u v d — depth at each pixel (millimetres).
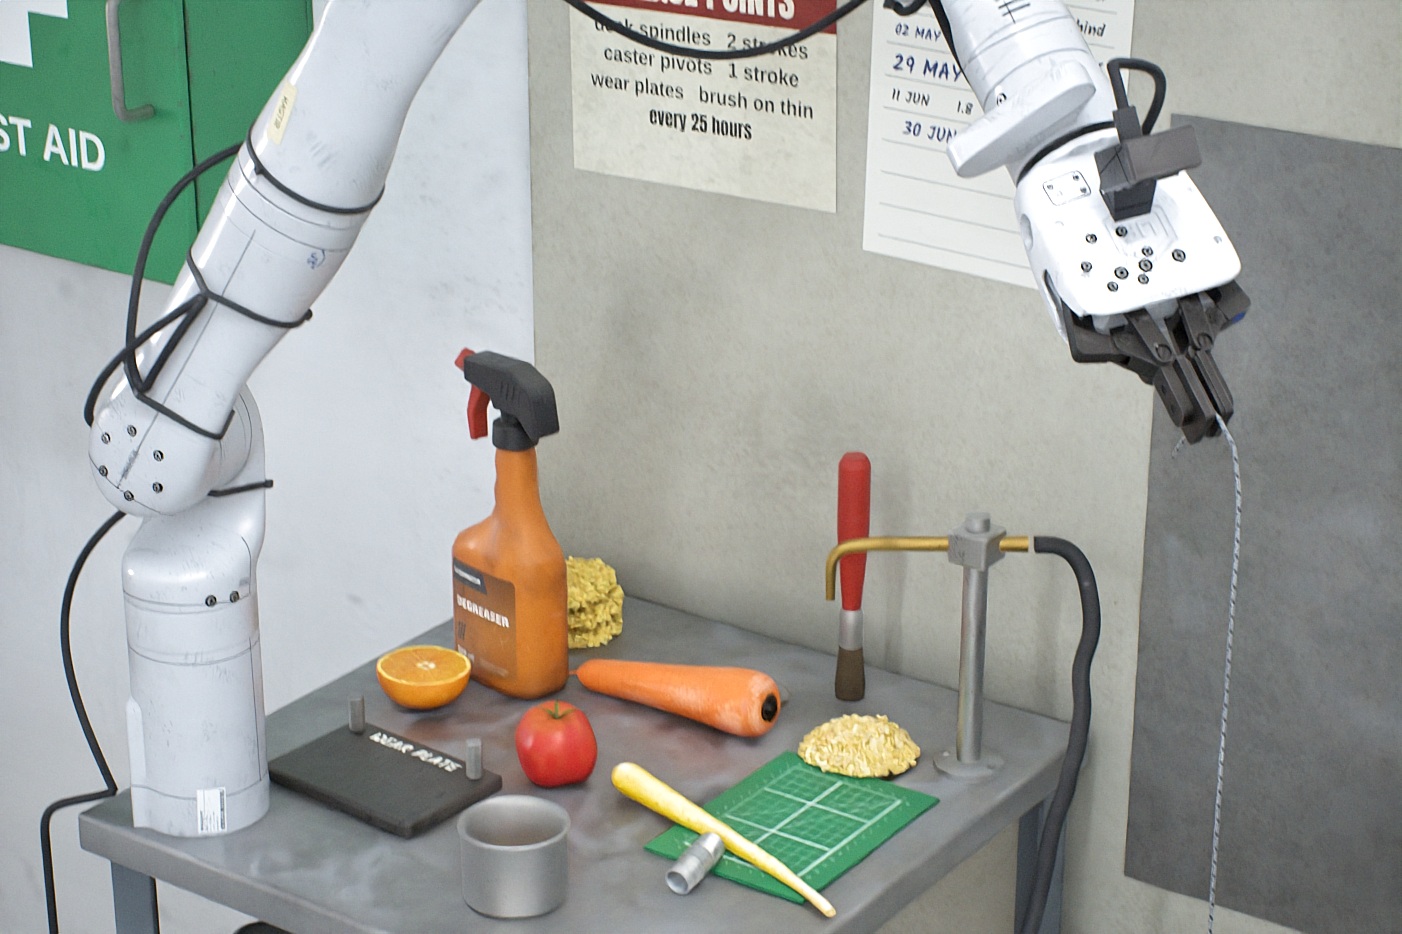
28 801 3034
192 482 1917
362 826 2045
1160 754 2170
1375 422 1985
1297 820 2117
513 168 2386
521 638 2210
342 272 2536
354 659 2676
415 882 1971
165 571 1964
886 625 2287
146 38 2354
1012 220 2107
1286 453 2032
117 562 2833
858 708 2222
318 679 2713
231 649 1991
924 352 2188
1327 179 1952
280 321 1858
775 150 2211
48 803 3015
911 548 2063
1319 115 1943
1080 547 2158
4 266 2799
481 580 2220
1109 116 1611
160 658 1982
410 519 2579
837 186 2189
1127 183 1540
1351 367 1983
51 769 2994
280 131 1789
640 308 2336
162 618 1970
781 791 2088
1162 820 2187
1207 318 1591
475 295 2453
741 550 2350
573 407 2410
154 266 2430
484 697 2240
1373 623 2033
